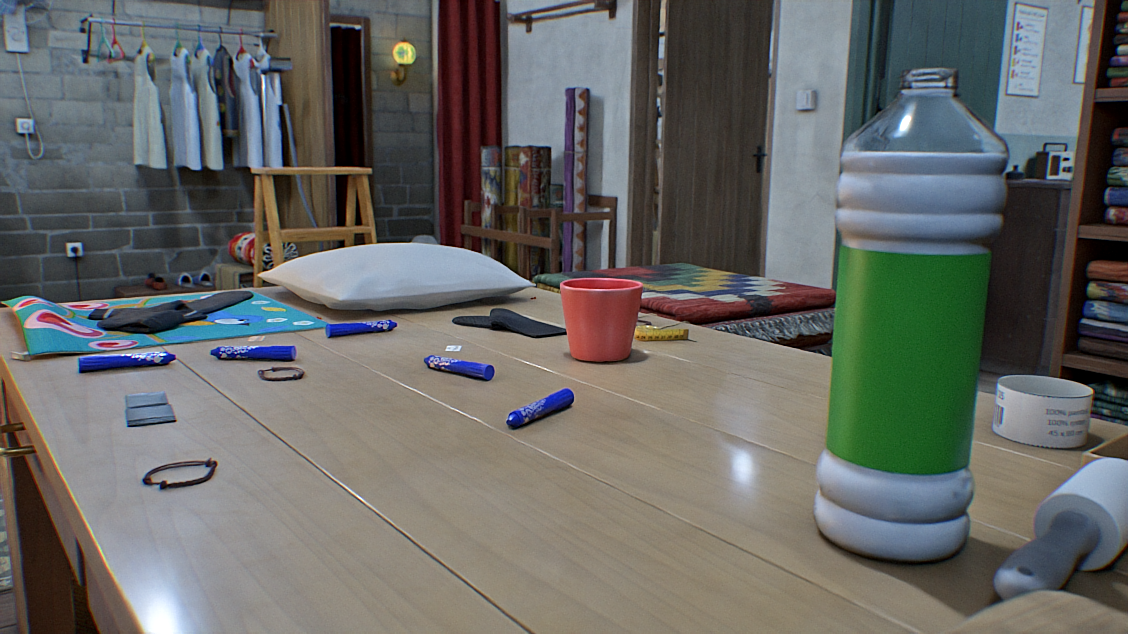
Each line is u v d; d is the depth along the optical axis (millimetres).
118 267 5230
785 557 610
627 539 635
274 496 703
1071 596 450
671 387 1041
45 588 1496
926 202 549
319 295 1452
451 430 872
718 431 881
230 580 567
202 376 1061
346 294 1393
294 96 5206
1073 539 566
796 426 900
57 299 5072
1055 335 2550
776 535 645
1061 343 2539
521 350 1219
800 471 774
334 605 538
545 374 1092
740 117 5026
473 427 882
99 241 5149
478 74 5258
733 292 1829
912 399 577
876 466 593
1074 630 417
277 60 4702
